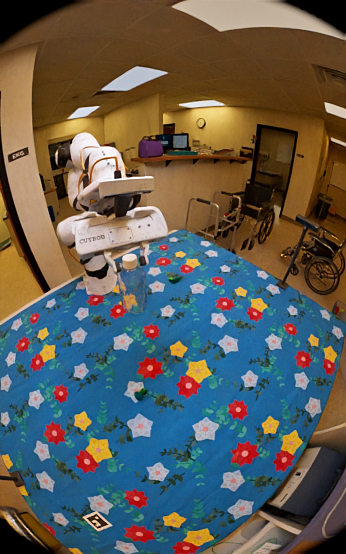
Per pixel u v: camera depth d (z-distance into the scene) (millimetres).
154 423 450
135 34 444
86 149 438
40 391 467
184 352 644
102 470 309
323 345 626
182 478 315
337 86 548
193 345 667
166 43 650
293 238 3051
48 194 3427
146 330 712
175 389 539
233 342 674
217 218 1679
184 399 514
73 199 617
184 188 2106
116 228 345
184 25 356
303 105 1600
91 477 281
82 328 700
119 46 598
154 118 2724
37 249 1214
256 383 543
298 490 277
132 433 420
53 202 3638
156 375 575
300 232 3310
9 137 578
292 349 632
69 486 231
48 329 676
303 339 662
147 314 772
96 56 678
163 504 241
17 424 337
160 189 1865
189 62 1076
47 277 1398
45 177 3622
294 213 3512
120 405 486
